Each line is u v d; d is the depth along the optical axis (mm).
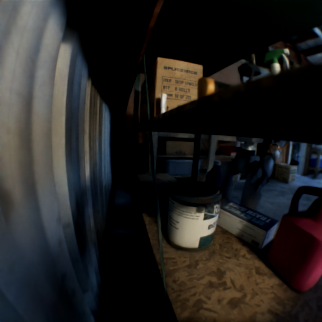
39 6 121
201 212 413
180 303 263
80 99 484
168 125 292
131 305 615
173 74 567
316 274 191
